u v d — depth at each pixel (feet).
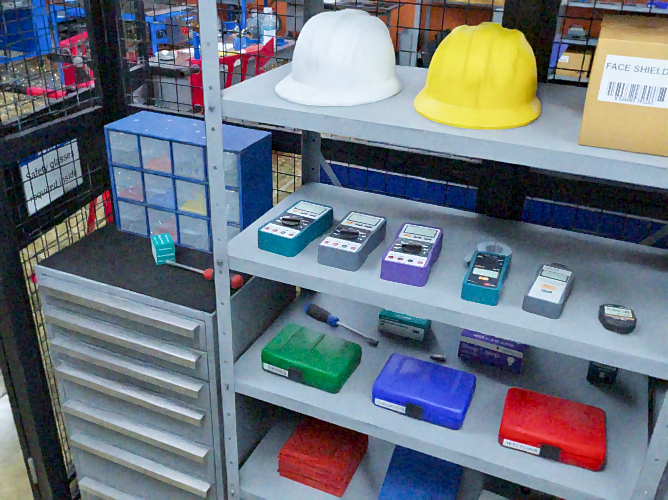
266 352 4.896
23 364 5.710
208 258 5.536
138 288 5.078
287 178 15.907
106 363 5.379
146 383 5.426
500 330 3.795
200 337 4.938
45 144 5.475
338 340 5.050
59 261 5.414
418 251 4.205
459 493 5.413
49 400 6.169
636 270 4.368
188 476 5.712
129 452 5.938
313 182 5.574
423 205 5.214
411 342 5.363
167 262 5.392
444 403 4.444
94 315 5.329
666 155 3.190
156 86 14.303
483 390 4.856
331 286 4.150
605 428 4.295
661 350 3.574
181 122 5.648
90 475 6.386
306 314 5.682
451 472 5.371
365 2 26.300
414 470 5.378
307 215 4.662
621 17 3.699
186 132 5.410
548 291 3.882
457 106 3.638
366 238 4.368
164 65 13.755
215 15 3.672
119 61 5.905
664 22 3.577
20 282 5.540
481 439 4.406
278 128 5.580
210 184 4.182
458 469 5.403
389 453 5.785
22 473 7.567
